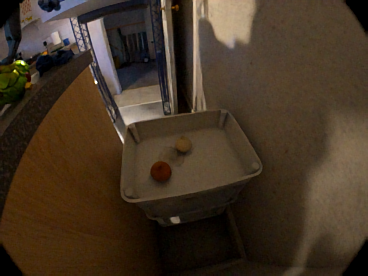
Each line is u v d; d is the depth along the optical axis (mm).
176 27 1326
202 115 518
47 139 152
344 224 112
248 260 490
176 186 405
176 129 538
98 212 251
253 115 409
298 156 248
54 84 171
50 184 141
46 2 91
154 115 1222
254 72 353
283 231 287
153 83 2047
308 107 204
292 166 268
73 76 230
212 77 685
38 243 81
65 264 104
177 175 430
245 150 419
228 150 486
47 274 66
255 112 395
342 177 136
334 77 131
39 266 63
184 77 1450
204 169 440
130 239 366
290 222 264
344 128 131
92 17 536
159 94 1808
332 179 157
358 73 86
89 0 293
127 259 292
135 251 366
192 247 683
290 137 268
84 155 254
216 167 443
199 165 451
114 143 445
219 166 445
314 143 201
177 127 533
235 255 617
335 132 150
